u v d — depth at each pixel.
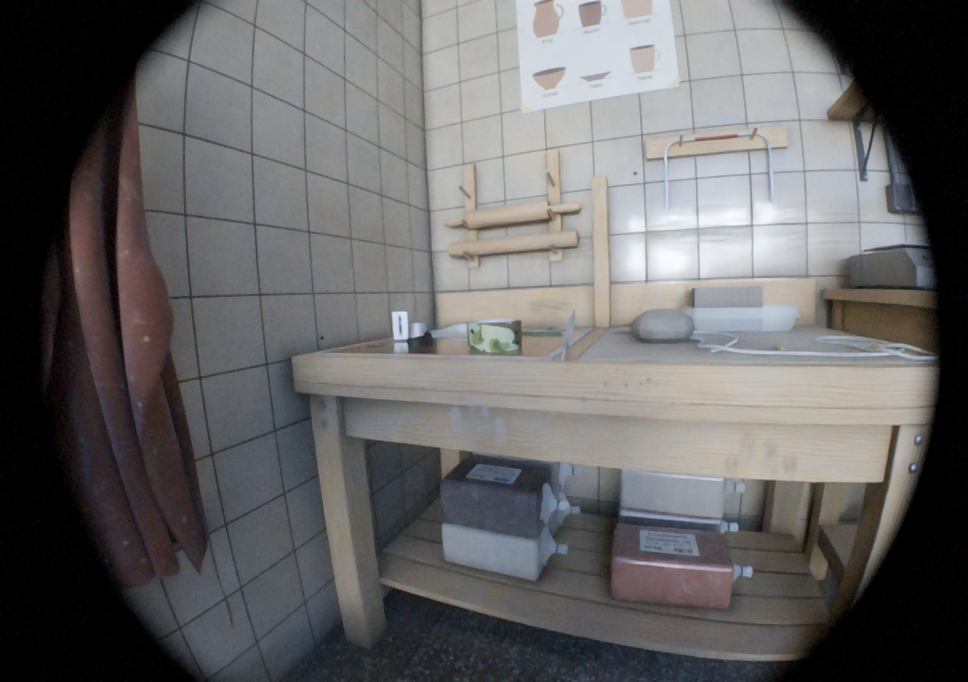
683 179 1.127
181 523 0.562
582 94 1.198
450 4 1.320
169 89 0.593
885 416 0.457
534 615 0.832
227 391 0.737
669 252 1.167
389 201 1.230
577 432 0.667
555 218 1.253
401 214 1.292
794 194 1.016
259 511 0.794
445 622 1.016
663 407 0.572
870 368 0.461
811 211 1.004
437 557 1.059
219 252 0.719
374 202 1.161
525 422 0.701
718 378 0.539
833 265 0.999
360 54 1.072
